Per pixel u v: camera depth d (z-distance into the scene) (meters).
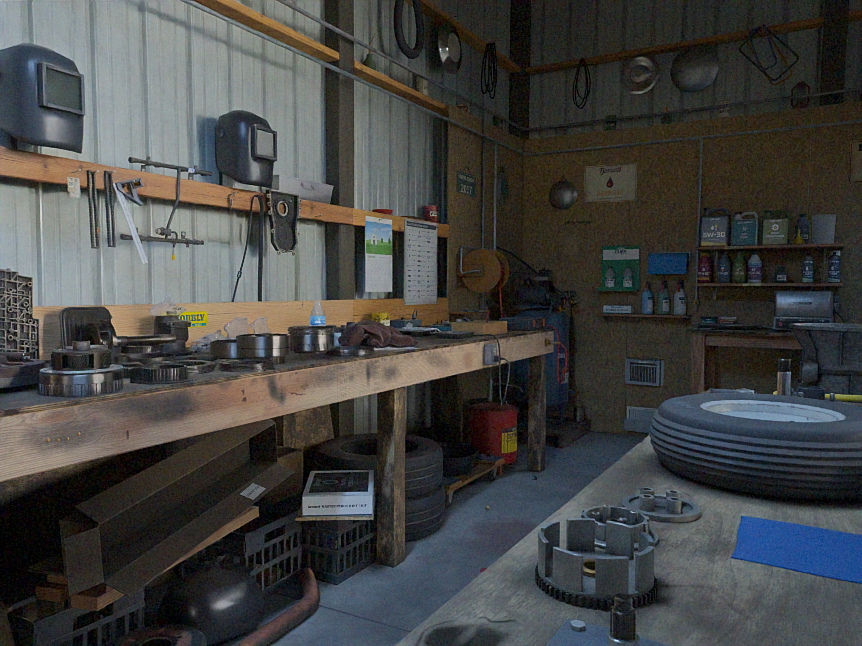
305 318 3.536
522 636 0.660
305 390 2.350
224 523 2.362
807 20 4.951
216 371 2.164
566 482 4.257
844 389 3.103
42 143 2.224
